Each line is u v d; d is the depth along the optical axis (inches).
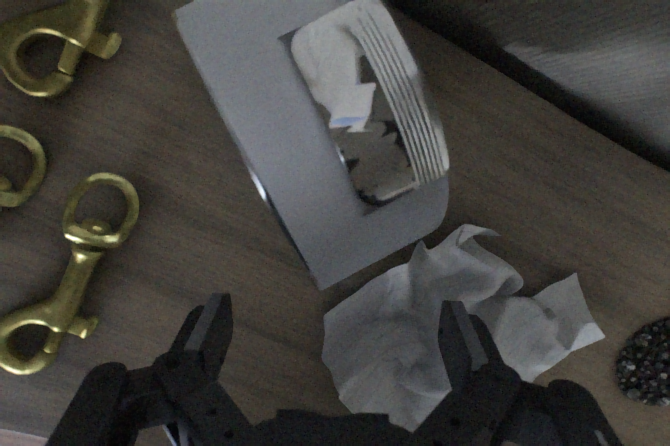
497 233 8.16
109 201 7.70
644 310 9.70
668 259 9.53
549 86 8.85
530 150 8.61
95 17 6.79
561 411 4.75
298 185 4.13
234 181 7.93
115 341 8.19
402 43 4.02
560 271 9.23
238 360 8.61
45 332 7.98
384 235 4.86
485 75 8.20
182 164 7.75
